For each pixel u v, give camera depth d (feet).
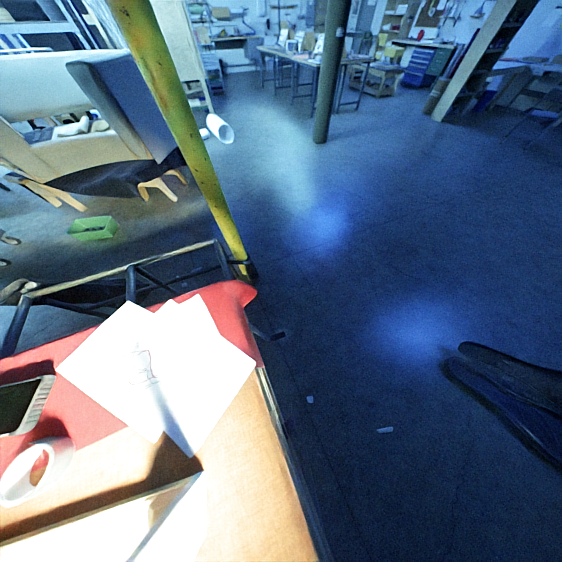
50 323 4.840
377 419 3.651
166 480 1.285
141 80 5.985
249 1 19.605
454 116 13.061
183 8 9.752
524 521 2.915
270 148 10.706
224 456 1.351
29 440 1.410
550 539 2.815
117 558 1.058
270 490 1.254
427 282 5.439
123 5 1.402
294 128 12.430
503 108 14.361
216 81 16.670
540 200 7.638
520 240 6.363
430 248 6.196
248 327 2.597
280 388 3.964
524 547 2.776
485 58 11.050
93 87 4.913
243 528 1.164
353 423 3.620
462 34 15.282
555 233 6.539
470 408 3.735
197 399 1.546
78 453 1.368
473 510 2.983
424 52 16.322
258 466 1.320
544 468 3.244
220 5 19.100
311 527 1.461
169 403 1.530
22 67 5.389
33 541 1.095
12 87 5.468
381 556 2.743
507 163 9.429
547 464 3.272
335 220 7.053
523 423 3.548
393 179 8.671
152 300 5.192
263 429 1.436
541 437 3.428
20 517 1.198
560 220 6.926
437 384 3.977
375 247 6.246
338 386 3.974
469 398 3.830
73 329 4.742
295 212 7.351
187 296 2.091
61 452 1.303
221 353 1.742
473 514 2.960
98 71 4.720
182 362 1.705
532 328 4.640
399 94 16.900
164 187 7.376
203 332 1.861
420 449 3.398
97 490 1.262
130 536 1.102
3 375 1.662
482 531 2.864
